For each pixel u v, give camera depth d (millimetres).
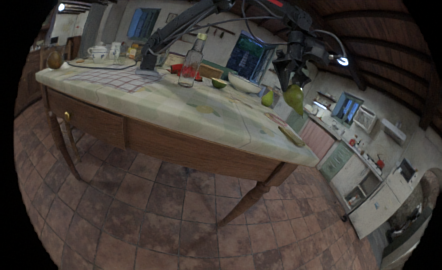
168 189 795
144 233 455
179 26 264
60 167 283
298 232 825
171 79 397
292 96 267
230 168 360
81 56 1073
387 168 918
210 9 220
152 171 846
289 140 353
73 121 177
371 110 1383
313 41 234
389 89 872
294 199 1221
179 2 1836
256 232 754
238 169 367
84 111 177
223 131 237
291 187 1391
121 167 709
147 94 225
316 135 2430
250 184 1194
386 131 1025
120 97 172
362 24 466
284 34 2325
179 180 906
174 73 486
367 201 912
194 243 548
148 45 282
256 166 369
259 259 556
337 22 818
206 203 839
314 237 788
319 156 2227
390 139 957
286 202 1137
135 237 402
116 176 629
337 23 837
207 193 920
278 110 3490
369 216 751
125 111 186
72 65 154
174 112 211
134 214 514
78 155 442
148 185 734
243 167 364
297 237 773
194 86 424
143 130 262
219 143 257
